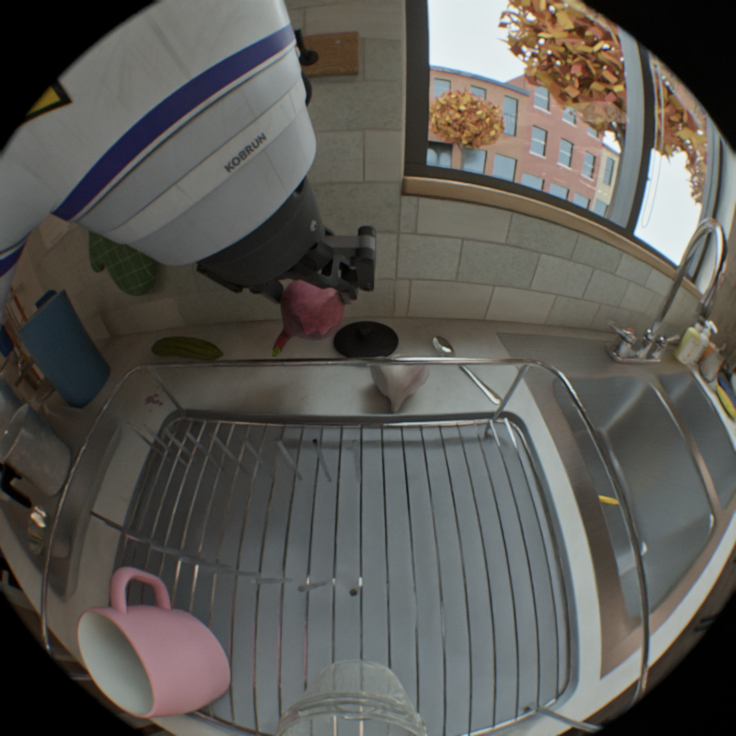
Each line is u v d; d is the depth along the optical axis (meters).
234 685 0.068
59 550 0.079
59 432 0.215
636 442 0.335
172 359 0.357
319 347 0.372
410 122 0.259
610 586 0.106
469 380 0.323
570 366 0.342
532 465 0.205
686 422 0.332
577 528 0.167
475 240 0.327
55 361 0.194
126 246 0.242
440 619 0.129
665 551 0.147
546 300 0.391
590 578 0.124
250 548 0.170
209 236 0.064
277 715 0.051
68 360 0.219
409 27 0.117
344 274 0.197
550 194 0.315
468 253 0.342
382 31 0.103
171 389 0.307
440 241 0.331
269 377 0.327
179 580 0.133
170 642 0.053
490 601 0.122
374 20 0.087
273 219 0.086
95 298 0.341
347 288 0.196
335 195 0.284
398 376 0.267
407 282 0.382
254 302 0.400
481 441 0.251
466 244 0.332
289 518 0.177
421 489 0.217
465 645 0.107
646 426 0.312
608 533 0.150
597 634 0.072
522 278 0.364
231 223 0.065
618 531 0.273
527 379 0.321
